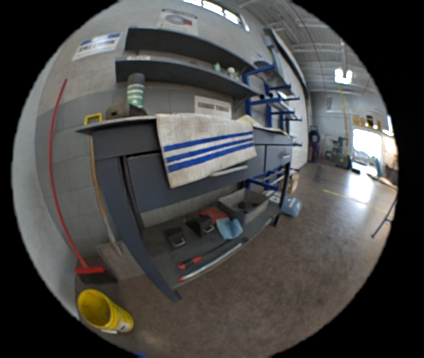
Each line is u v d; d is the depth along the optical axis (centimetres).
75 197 46.3
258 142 44.7
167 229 77.1
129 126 19.2
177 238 61.0
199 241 68.8
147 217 82.1
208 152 26.6
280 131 49.4
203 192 31.8
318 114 532.1
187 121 22.5
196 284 52.7
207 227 73.1
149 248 60.4
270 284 44.5
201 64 76.7
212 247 63.5
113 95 49.5
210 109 93.7
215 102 94.8
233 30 79.0
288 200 119.5
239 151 32.9
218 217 86.6
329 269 30.8
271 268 56.4
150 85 61.7
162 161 23.8
